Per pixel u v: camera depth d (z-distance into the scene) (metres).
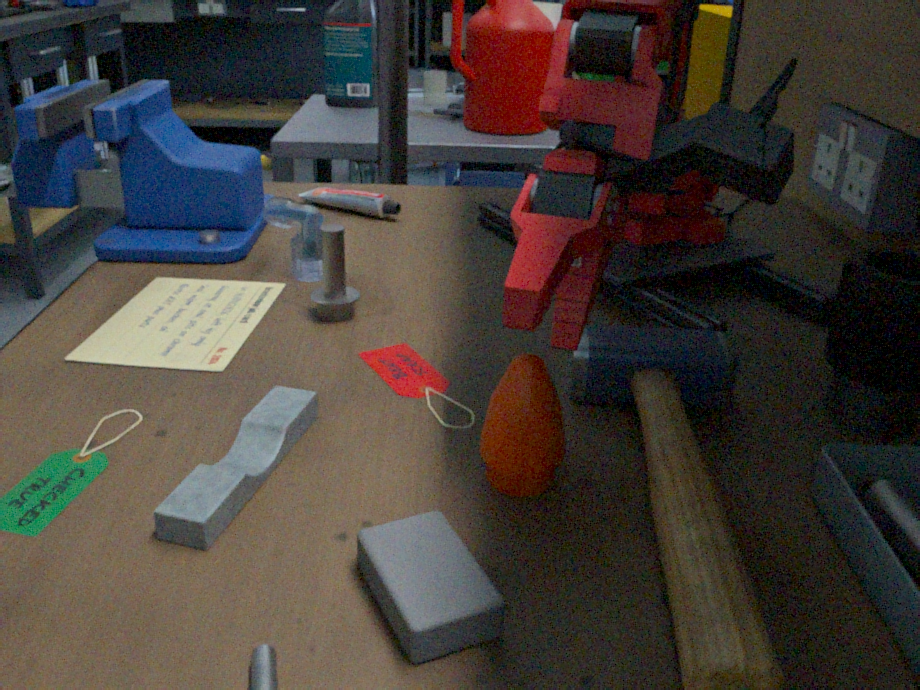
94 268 0.682
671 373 0.483
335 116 1.533
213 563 0.367
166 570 0.362
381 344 0.569
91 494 0.409
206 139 5.150
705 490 0.378
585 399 0.497
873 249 0.481
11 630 0.326
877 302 0.442
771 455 0.458
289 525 0.393
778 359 0.565
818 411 0.502
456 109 1.529
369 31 1.550
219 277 0.671
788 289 0.637
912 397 0.463
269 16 4.461
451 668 0.318
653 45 0.415
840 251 0.773
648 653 0.327
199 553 0.373
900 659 0.325
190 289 0.645
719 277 0.702
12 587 0.348
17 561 0.363
